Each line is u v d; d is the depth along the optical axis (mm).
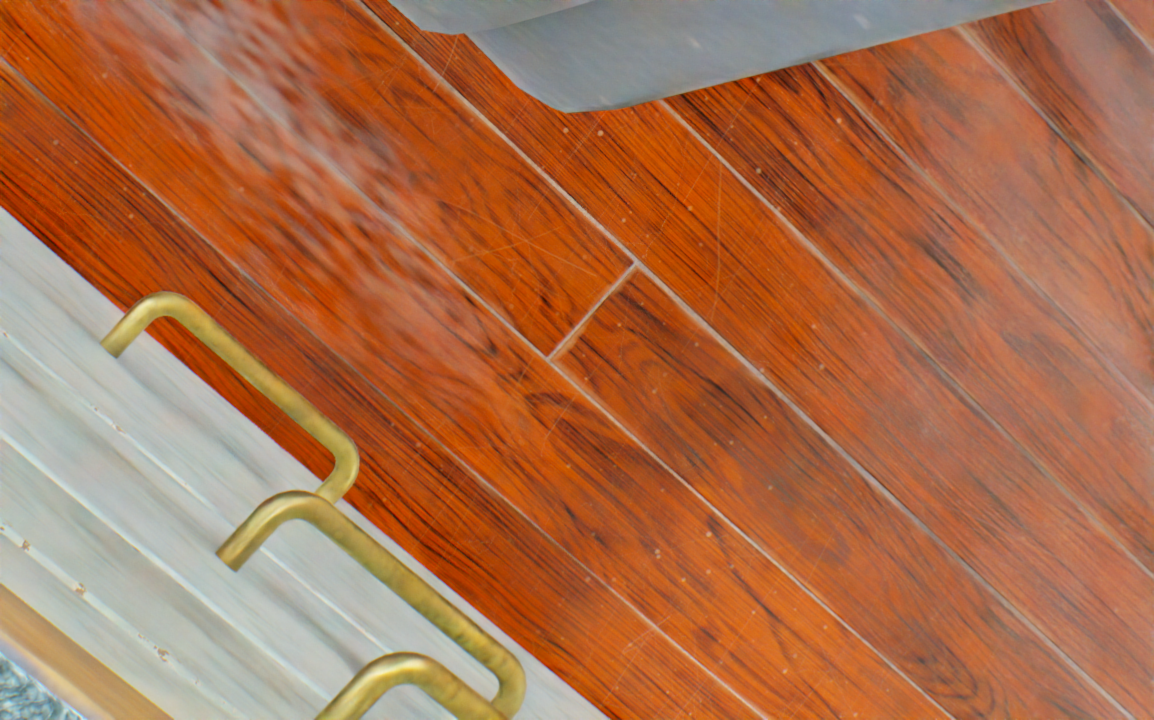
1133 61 1598
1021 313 1607
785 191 1555
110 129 1452
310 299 1495
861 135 1561
